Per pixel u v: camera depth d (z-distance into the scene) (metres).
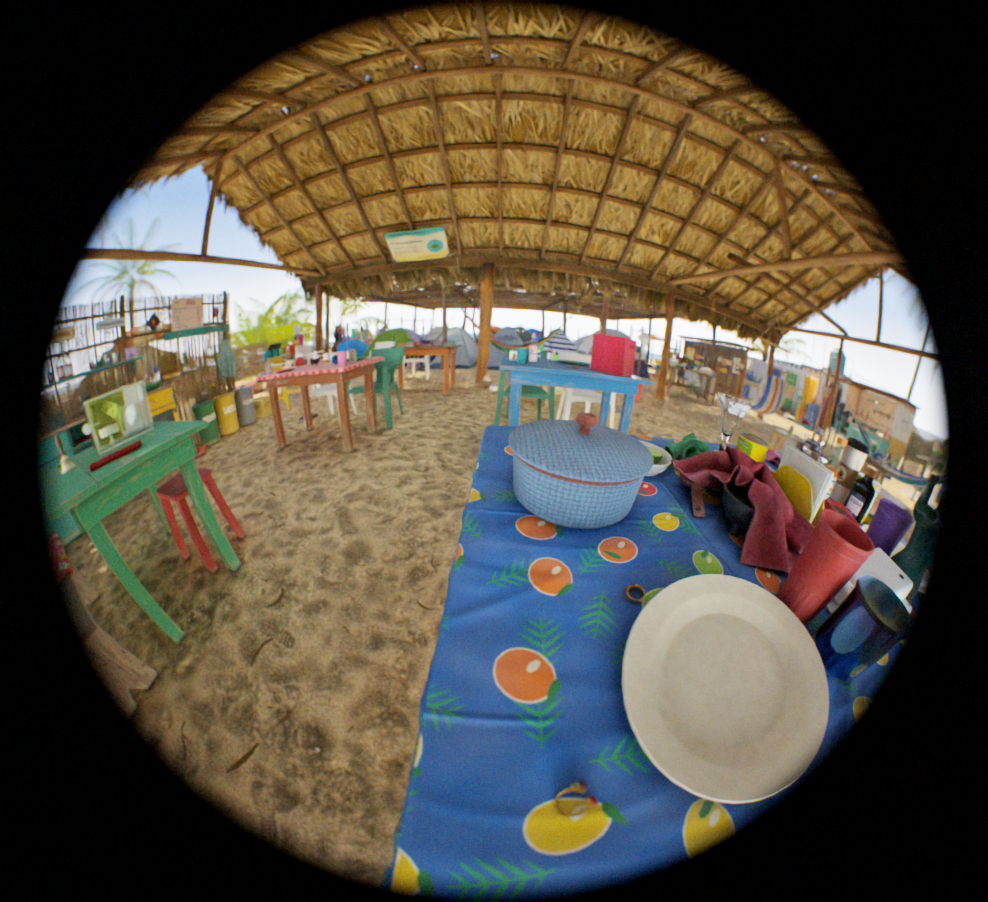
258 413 3.225
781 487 0.303
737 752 0.056
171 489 0.707
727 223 2.241
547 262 4.198
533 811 0.061
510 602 0.231
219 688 0.379
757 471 0.324
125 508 0.895
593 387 1.909
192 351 1.921
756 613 0.160
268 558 1.045
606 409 2.498
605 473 0.289
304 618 0.810
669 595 0.203
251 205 2.066
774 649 0.119
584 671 0.161
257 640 0.632
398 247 3.852
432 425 2.967
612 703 0.130
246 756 0.225
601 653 0.174
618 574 0.258
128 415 0.494
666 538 0.305
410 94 1.138
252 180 1.571
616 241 3.544
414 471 2.024
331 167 1.980
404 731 0.494
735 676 0.115
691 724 0.093
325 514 1.460
